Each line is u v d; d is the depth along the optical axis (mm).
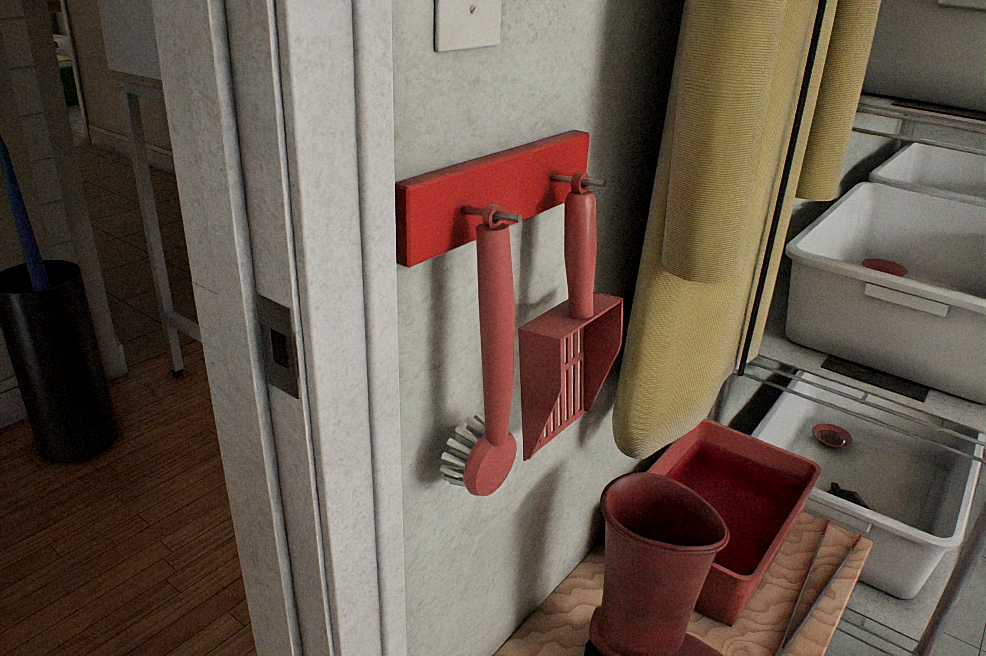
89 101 4440
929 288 1064
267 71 411
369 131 458
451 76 527
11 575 1516
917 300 1079
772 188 843
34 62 1763
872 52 1022
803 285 1194
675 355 823
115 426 1944
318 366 497
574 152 660
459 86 538
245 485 616
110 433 1914
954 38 950
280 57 408
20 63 1739
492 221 547
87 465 1848
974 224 1454
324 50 419
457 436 637
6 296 1632
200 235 519
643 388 833
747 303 912
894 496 1541
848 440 1685
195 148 484
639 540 746
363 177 470
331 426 527
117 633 1406
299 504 567
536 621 970
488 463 619
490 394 594
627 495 834
